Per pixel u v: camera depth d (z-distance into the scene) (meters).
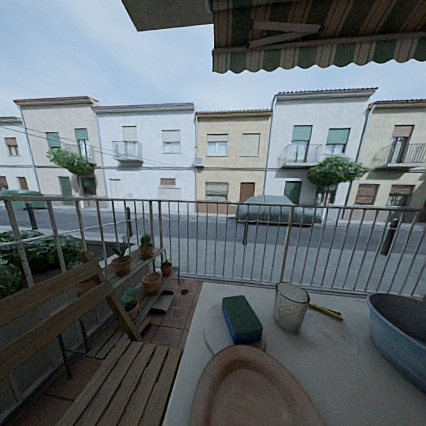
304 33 0.996
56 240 0.636
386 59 1.015
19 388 0.585
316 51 1.056
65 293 0.737
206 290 0.396
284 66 1.097
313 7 0.939
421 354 0.185
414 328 0.272
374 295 0.286
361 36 1.004
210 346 0.244
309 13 0.960
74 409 0.315
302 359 0.229
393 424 0.164
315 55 1.061
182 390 0.186
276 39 1.032
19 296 0.294
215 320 0.297
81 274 0.414
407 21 0.952
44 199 0.575
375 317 0.244
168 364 0.408
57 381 0.668
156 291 1.015
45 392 0.630
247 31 1.052
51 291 0.342
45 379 0.672
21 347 0.273
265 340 0.258
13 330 0.558
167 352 0.448
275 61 1.101
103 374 0.379
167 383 0.366
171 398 0.178
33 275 0.924
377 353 0.243
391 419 0.168
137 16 1.084
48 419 0.554
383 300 0.289
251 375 0.202
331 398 0.184
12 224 0.501
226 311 0.289
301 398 0.172
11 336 0.553
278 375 0.195
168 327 0.975
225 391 0.183
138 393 0.345
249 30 1.047
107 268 0.928
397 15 0.936
